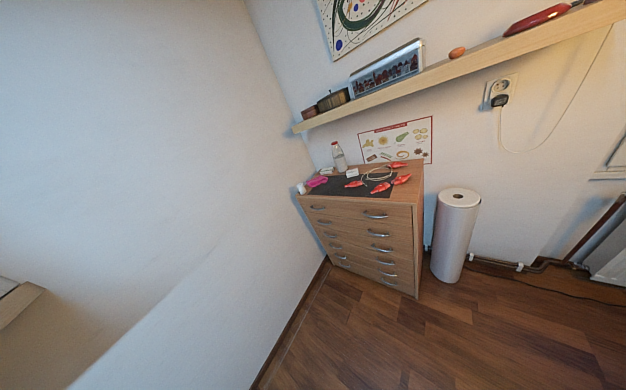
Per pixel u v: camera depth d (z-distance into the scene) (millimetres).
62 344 457
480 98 593
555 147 556
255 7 844
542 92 500
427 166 872
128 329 568
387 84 590
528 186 669
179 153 675
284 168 1149
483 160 708
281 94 1099
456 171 802
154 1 584
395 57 526
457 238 783
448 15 514
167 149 643
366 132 951
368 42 680
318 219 1119
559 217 669
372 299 1164
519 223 776
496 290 909
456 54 449
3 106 379
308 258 1406
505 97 528
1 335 385
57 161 445
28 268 414
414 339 897
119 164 541
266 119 1013
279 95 1086
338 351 998
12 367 396
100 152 507
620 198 546
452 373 741
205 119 746
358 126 958
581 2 345
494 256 967
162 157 632
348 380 872
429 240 1197
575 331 679
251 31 903
